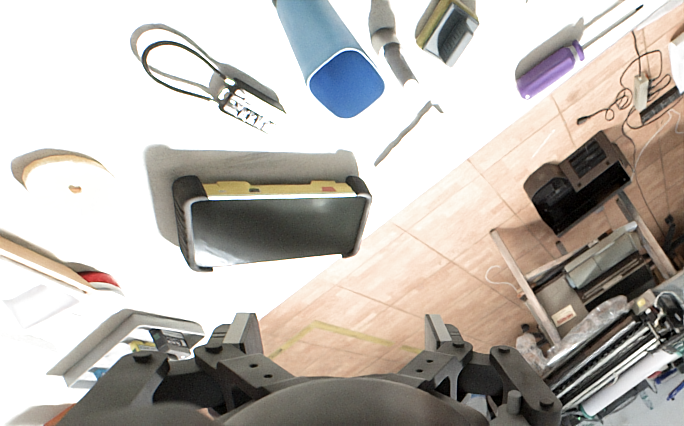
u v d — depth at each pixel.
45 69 0.430
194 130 0.538
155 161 0.545
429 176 0.782
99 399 0.140
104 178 0.523
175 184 0.563
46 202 0.515
